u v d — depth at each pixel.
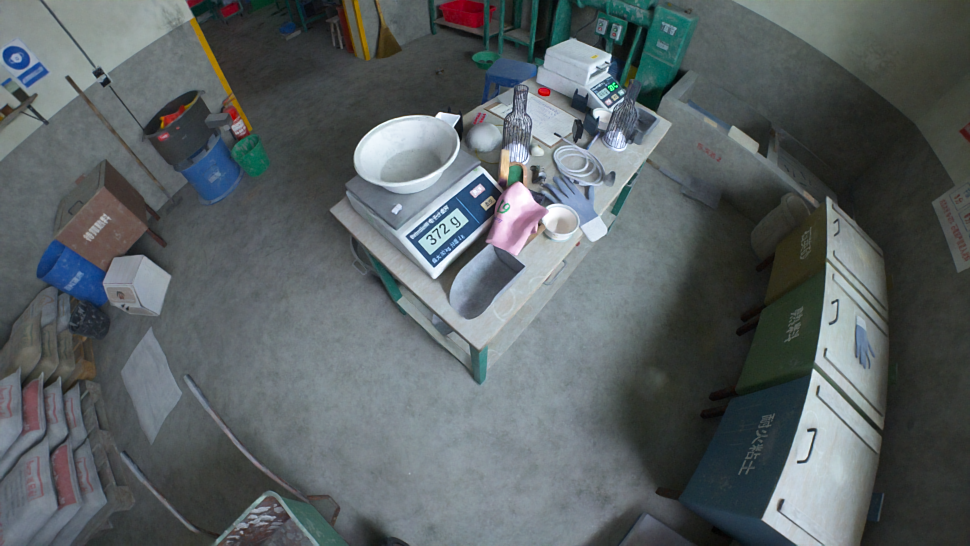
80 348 1.202
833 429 0.605
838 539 0.434
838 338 0.755
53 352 0.987
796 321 0.971
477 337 0.720
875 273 0.895
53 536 0.531
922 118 0.911
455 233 0.786
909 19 0.698
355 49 2.874
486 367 1.206
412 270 0.797
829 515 0.478
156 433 1.146
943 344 0.518
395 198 0.760
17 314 1.041
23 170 0.844
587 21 2.496
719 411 1.179
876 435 0.565
